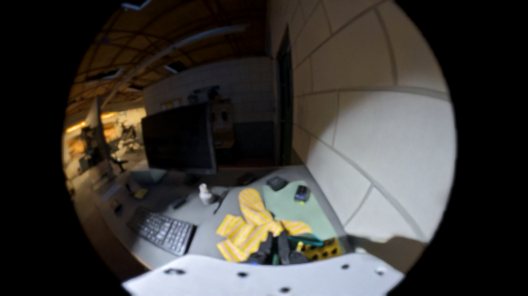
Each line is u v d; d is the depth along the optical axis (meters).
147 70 2.882
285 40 0.923
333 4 0.120
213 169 0.411
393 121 0.118
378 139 0.166
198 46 2.808
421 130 0.050
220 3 0.996
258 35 2.730
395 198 0.098
